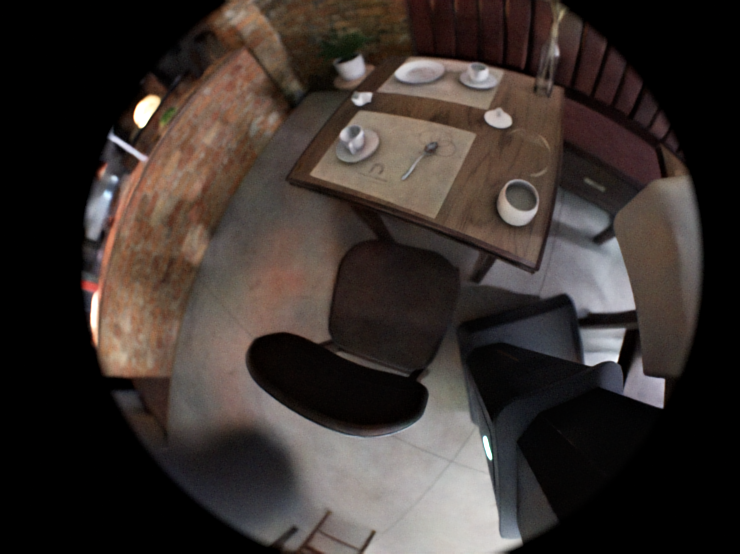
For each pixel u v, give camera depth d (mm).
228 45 1084
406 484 923
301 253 1439
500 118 496
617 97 591
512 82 546
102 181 1751
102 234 1294
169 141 1023
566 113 778
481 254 707
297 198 1572
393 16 925
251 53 1196
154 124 1691
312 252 1420
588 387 189
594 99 718
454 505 812
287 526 902
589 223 1057
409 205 506
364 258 807
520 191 408
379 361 748
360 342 746
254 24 988
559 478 93
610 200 892
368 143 573
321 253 1402
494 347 695
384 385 490
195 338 1532
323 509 936
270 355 465
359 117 626
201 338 1511
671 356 76
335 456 1054
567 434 130
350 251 825
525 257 421
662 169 368
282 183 1660
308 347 582
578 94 766
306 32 1185
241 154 1714
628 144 656
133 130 1354
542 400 204
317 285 1353
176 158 1150
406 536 773
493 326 846
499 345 706
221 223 1761
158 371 1385
